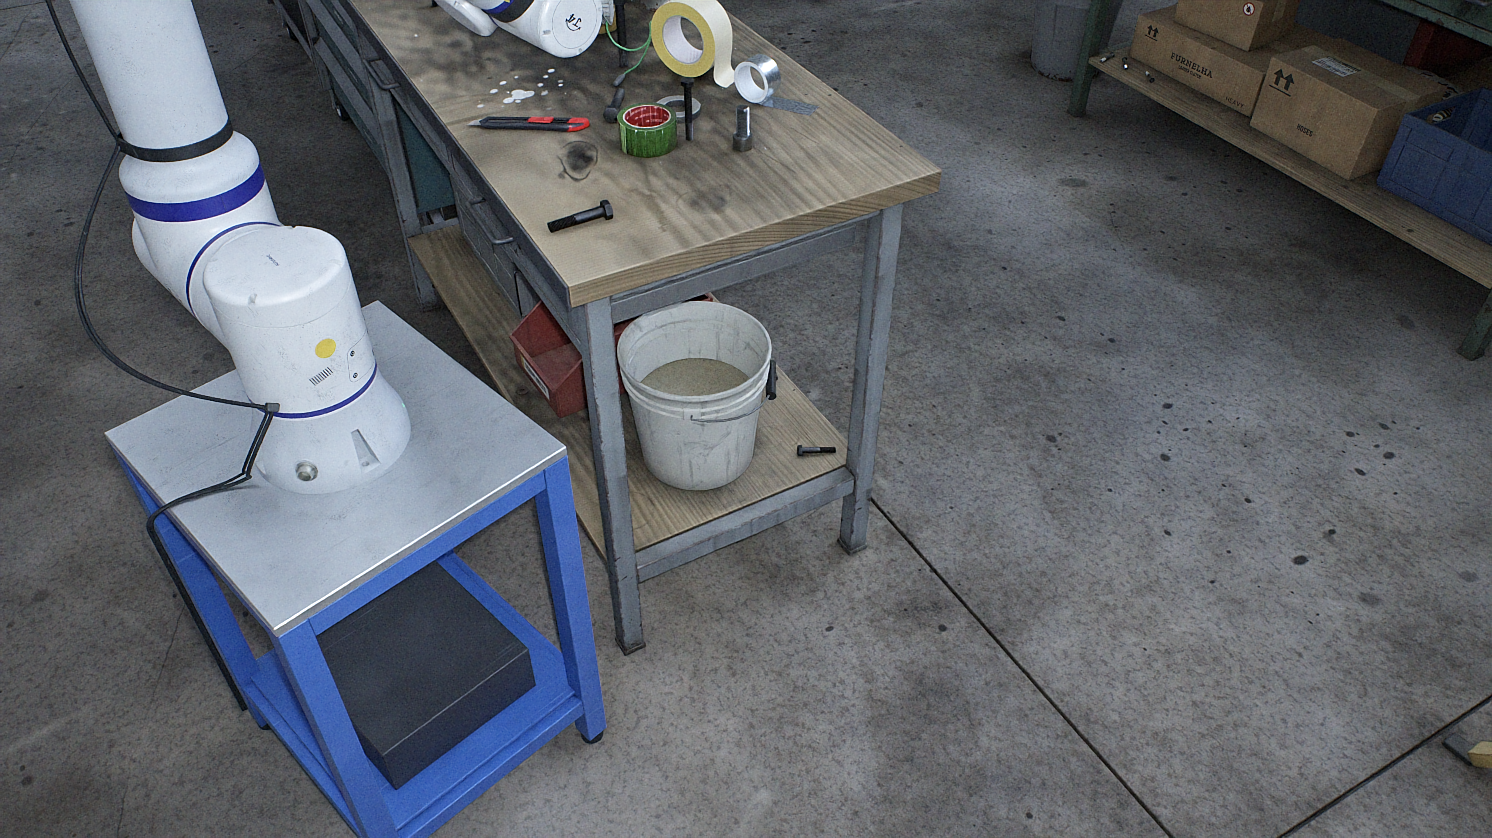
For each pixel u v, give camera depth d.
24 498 2.358
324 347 1.314
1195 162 3.382
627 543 1.879
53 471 2.417
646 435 2.014
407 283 2.923
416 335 1.656
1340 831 1.819
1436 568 2.223
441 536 1.395
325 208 3.188
